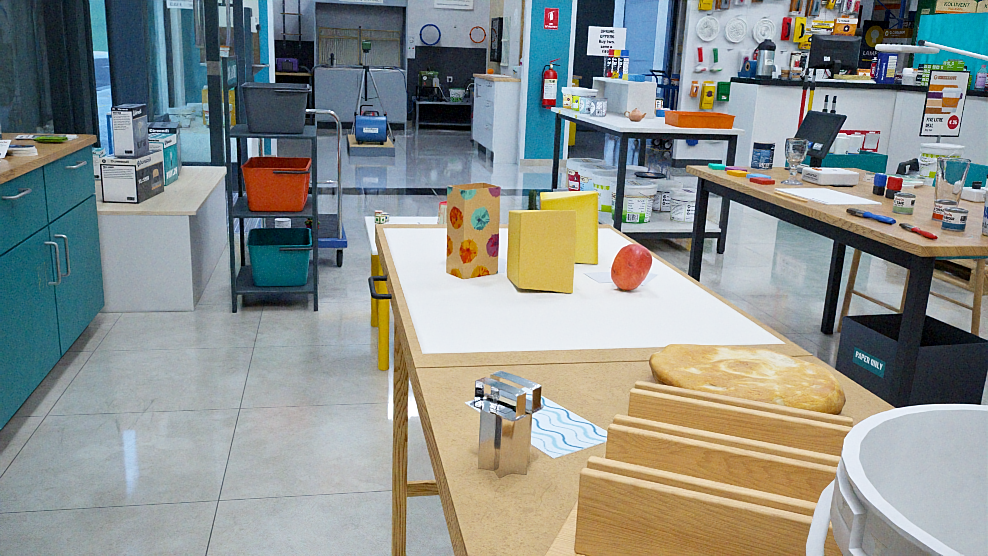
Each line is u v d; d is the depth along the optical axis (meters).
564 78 8.896
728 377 0.959
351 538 2.115
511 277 1.481
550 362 1.118
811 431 0.756
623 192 5.130
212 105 5.068
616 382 1.059
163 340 3.434
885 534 0.401
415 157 9.373
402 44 12.447
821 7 9.213
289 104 3.679
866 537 0.418
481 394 0.828
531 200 1.563
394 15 12.320
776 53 9.255
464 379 1.049
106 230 3.653
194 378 3.065
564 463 0.845
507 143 9.178
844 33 9.265
